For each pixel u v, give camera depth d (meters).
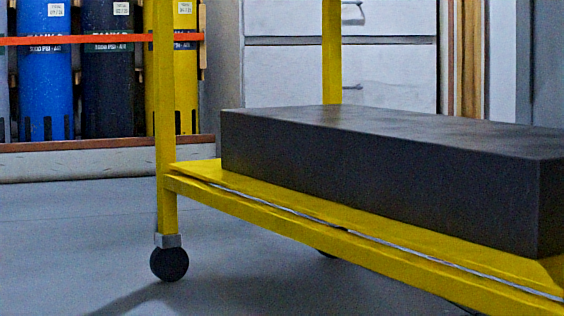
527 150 0.915
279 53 2.803
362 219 1.070
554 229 0.860
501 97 3.054
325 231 1.078
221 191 1.367
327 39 1.708
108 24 2.795
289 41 2.828
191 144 2.882
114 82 2.822
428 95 2.999
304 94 2.846
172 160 1.565
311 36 2.852
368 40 2.922
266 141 1.340
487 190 0.908
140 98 3.247
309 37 2.850
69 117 2.820
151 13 2.873
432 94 3.004
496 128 1.141
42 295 1.497
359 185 1.122
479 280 0.846
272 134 1.321
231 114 1.443
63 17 2.765
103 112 2.824
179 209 2.291
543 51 1.515
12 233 1.990
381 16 2.910
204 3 3.188
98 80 2.812
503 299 0.798
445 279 0.873
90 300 1.474
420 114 1.357
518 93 1.587
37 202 2.385
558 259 0.855
